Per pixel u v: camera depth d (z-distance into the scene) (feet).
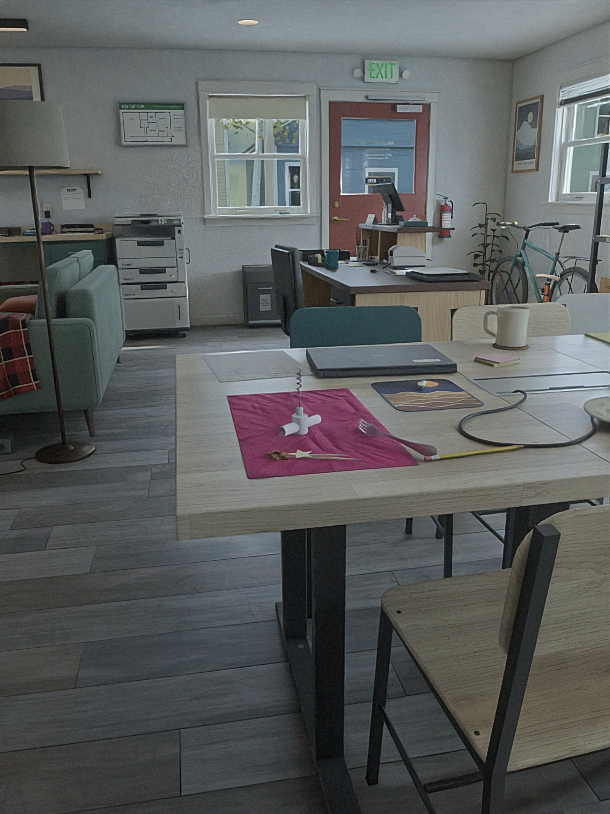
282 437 3.588
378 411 4.027
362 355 5.172
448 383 4.619
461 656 3.273
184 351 17.166
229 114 19.232
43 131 8.445
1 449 10.034
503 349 5.677
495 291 20.622
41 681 5.235
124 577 6.730
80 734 4.699
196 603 6.280
